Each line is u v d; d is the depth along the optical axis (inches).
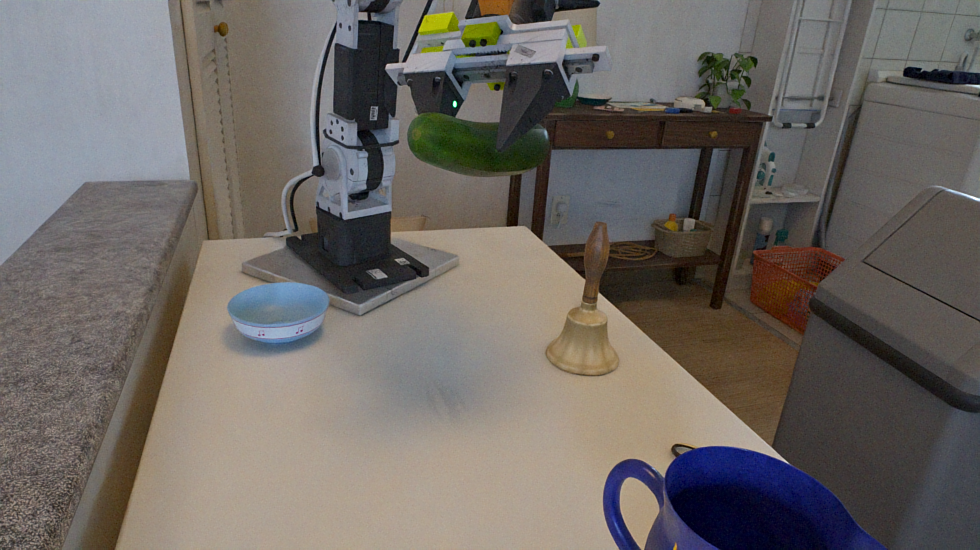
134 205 36.57
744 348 91.02
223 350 26.73
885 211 102.70
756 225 113.96
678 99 91.95
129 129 40.32
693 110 90.99
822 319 46.24
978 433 36.59
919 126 96.33
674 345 90.66
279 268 33.67
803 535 14.42
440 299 32.63
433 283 34.47
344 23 28.87
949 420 36.58
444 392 24.75
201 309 30.08
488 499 19.46
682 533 12.70
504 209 98.39
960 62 107.34
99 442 18.20
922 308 39.68
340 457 20.87
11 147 38.78
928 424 37.85
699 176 104.13
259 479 19.70
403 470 20.46
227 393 23.86
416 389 24.83
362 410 23.35
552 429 22.93
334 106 30.75
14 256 28.79
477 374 26.11
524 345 28.62
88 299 25.25
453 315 31.01
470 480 20.20
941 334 37.81
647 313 100.06
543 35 18.88
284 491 19.28
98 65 38.48
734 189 105.98
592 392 25.35
